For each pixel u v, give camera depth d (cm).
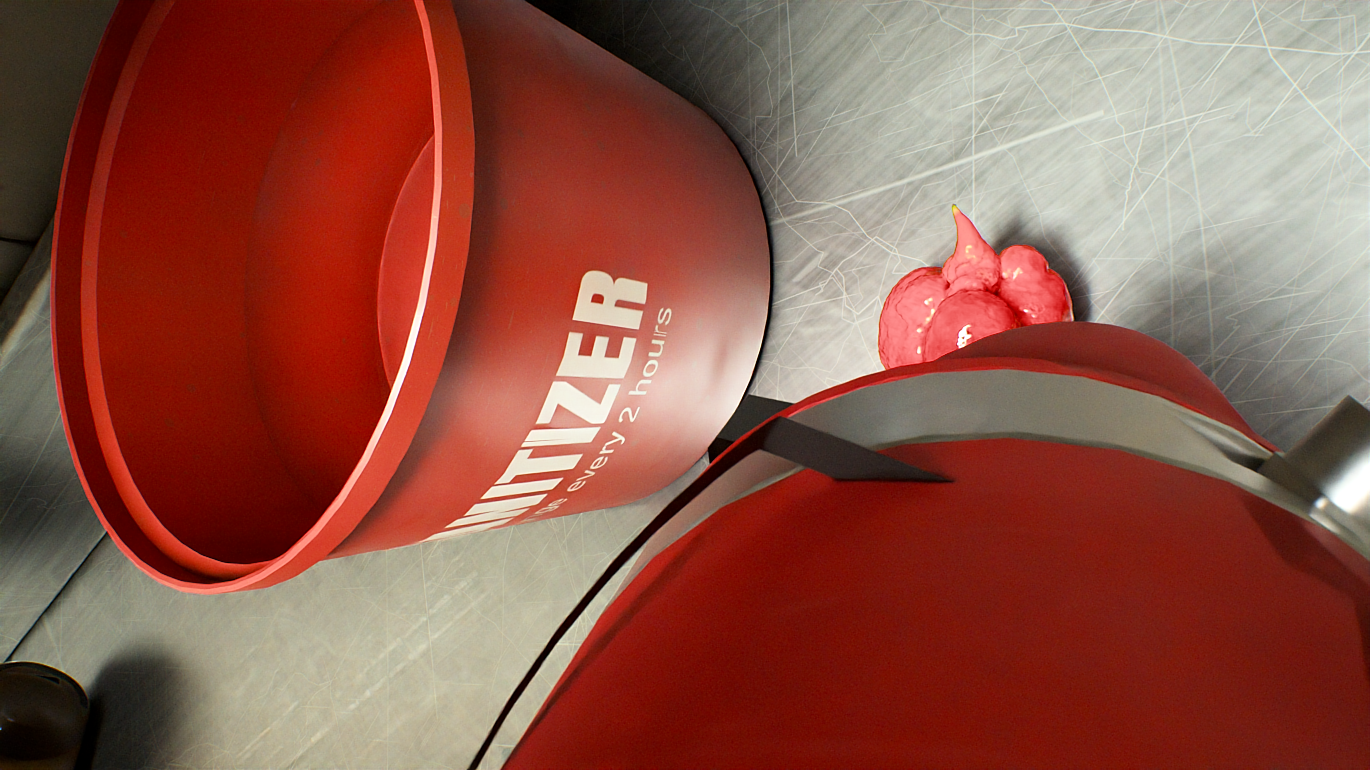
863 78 31.6
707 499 9.3
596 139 26.4
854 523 6.8
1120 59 27.0
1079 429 8.2
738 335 31.6
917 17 30.6
